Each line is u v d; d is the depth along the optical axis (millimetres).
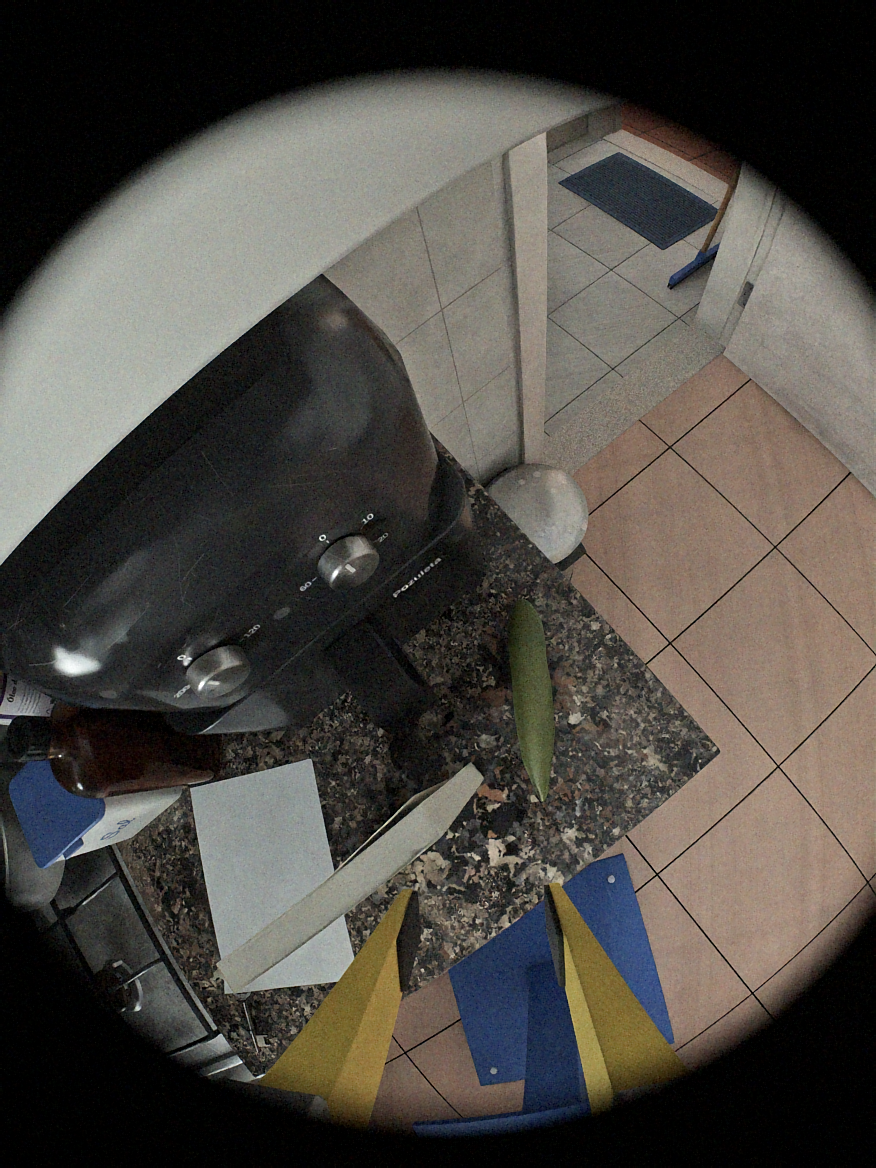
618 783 397
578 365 1514
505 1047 1075
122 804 382
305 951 409
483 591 460
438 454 315
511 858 398
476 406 816
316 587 248
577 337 1541
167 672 217
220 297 54
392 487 228
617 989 91
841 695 1138
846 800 1074
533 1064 732
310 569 231
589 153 1770
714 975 1037
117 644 190
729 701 1194
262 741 466
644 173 1681
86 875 520
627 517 1364
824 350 1084
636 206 1639
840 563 1215
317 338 183
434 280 546
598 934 1109
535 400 914
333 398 182
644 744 400
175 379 58
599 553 1354
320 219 53
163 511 178
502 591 456
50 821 361
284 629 261
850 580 1199
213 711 301
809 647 1183
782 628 1209
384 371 203
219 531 185
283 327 181
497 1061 1068
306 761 452
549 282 1620
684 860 1124
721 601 1258
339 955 403
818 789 1097
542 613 444
